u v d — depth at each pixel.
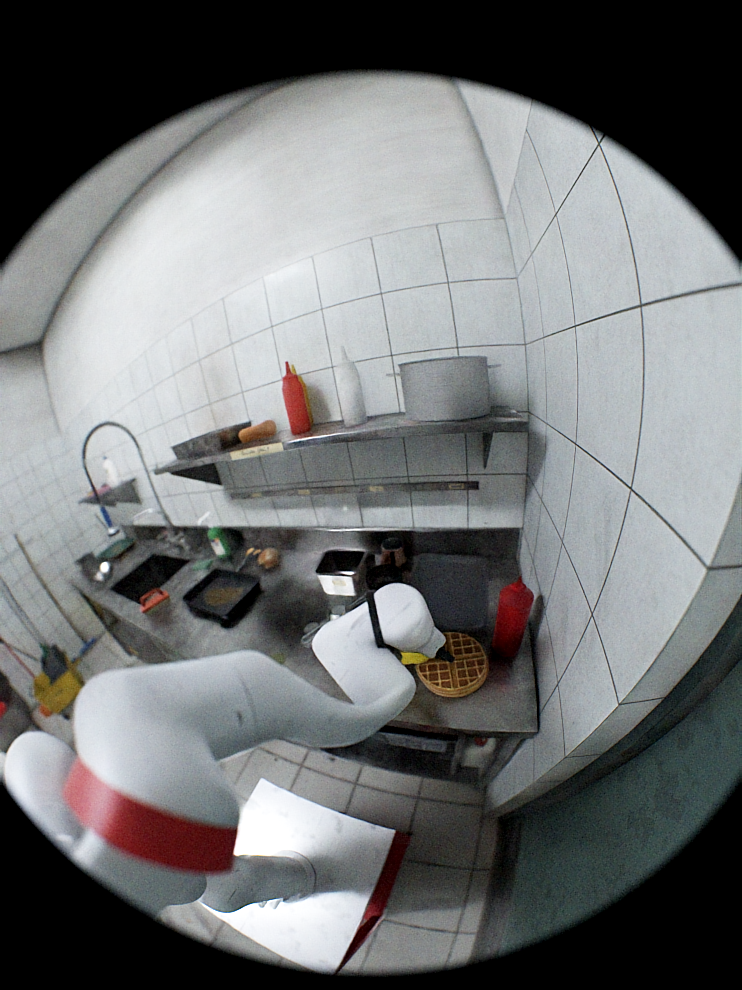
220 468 1.194
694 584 0.132
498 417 0.575
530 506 0.797
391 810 0.867
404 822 0.808
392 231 0.568
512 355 0.671
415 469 0.939
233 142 0.390
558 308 0.356
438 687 0.566
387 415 0.821
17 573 1.252
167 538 1.493
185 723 0.128
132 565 1.417
